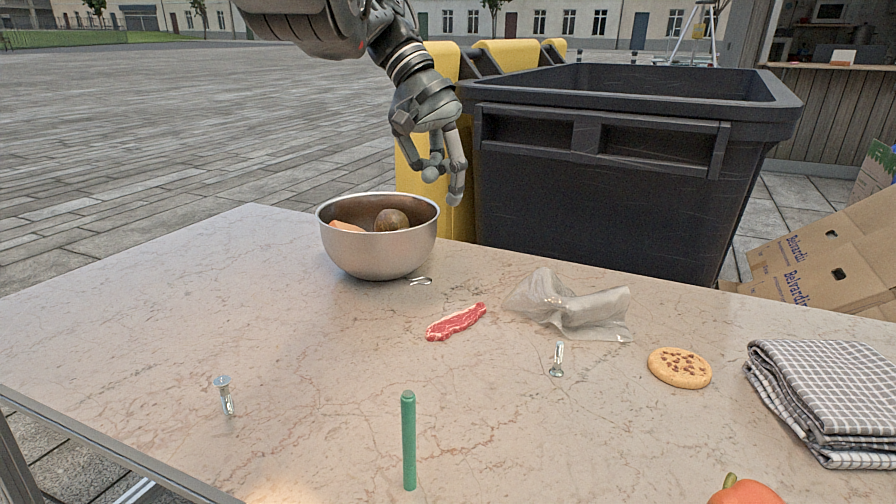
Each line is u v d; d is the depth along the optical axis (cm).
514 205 133.3
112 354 73.0
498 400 65.0
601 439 59.0
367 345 75.9
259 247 109.2
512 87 118.2
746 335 79.7
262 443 57.7
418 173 137.5
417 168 67.2
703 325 82.3
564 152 110.5
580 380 68.9
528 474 54.2
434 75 61.3
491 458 56.1
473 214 169.1
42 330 78.5
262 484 52.6
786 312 86.5
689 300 89.9
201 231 117.3
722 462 56.0
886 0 613.9
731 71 194.2
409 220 106.2
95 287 91.6
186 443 57.6
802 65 420.0
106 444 59.9
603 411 63.3
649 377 69.7
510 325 81.5
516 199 132.2
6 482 89.2
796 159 474.1
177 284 93.1
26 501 93.9
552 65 194.3
